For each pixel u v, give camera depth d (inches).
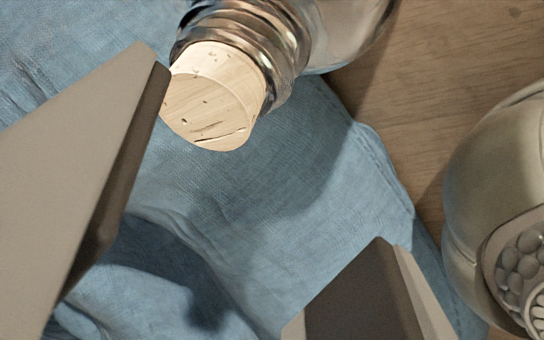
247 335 12.33
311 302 3.05
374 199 9.96
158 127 8.13
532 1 8.04
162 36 7.94
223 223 9.29
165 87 2.54
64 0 7.58
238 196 9.07
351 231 10.00
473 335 11.44
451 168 8.56
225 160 8.71
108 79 2.13
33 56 7.60
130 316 11.97
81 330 13.14
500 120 8.21
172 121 4.90
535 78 8.65
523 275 8.12
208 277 12.27
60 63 7.56
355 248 10.13
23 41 7.65
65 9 7.57
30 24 7.65
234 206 9.15
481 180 8.08
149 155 8.29
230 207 9.14
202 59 4.63
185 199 8.85
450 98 9.22
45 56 7.57
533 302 8.19
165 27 7.98
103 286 11.85
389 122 9.79
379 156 9.90
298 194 9.44
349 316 2.73
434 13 8.50
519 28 8.30
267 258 10.05
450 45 8.72
